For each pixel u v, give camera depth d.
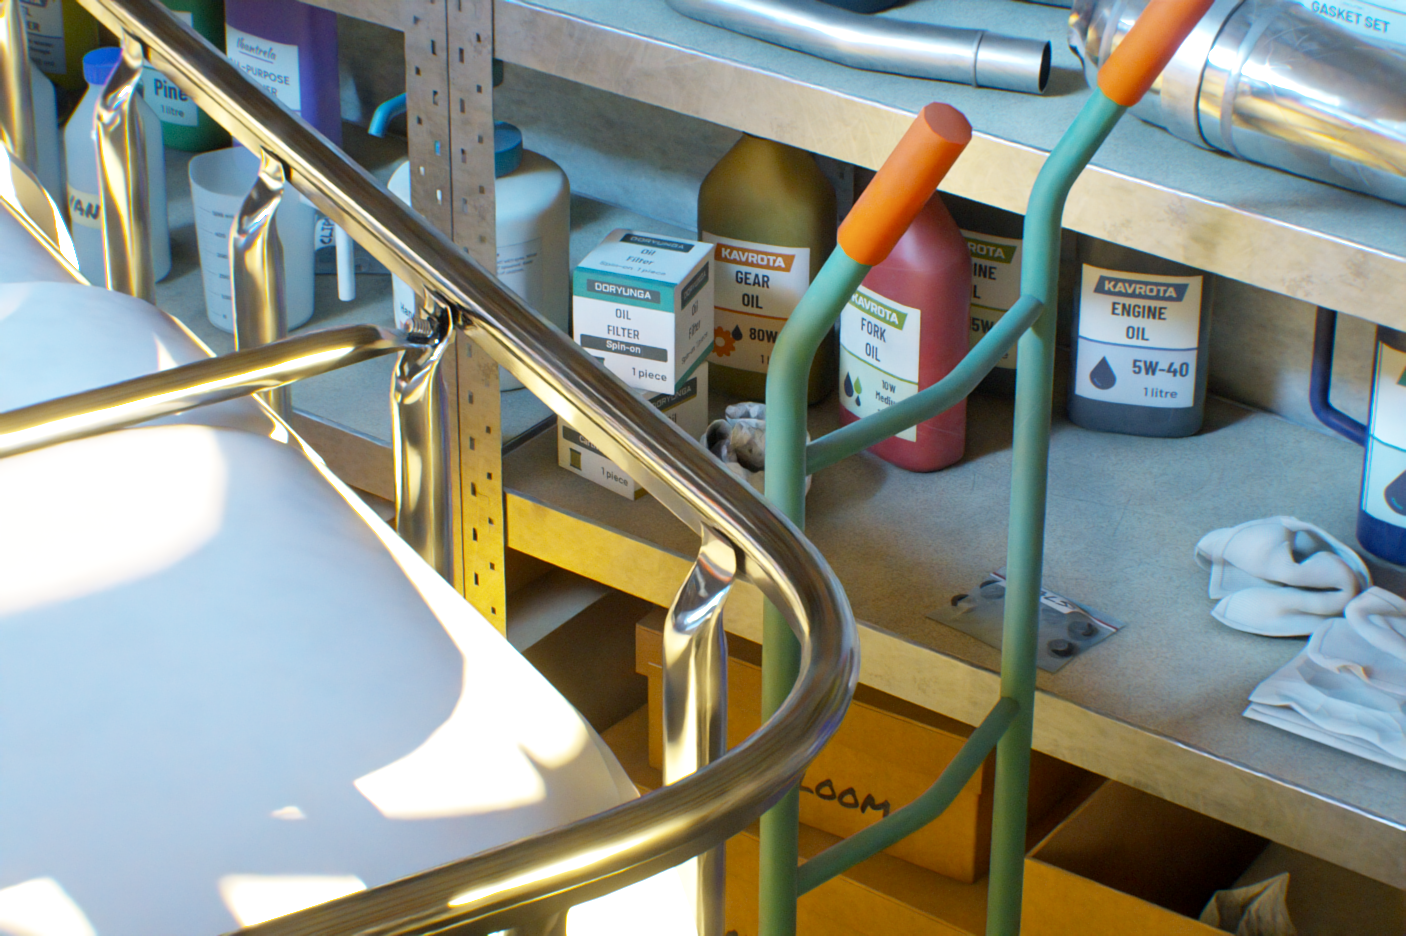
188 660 1.220
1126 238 2.192
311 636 1.237
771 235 2.662
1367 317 2.108
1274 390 2.736
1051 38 2.367
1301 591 2.454
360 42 3.178
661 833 1.081
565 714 1.255
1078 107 2.266
